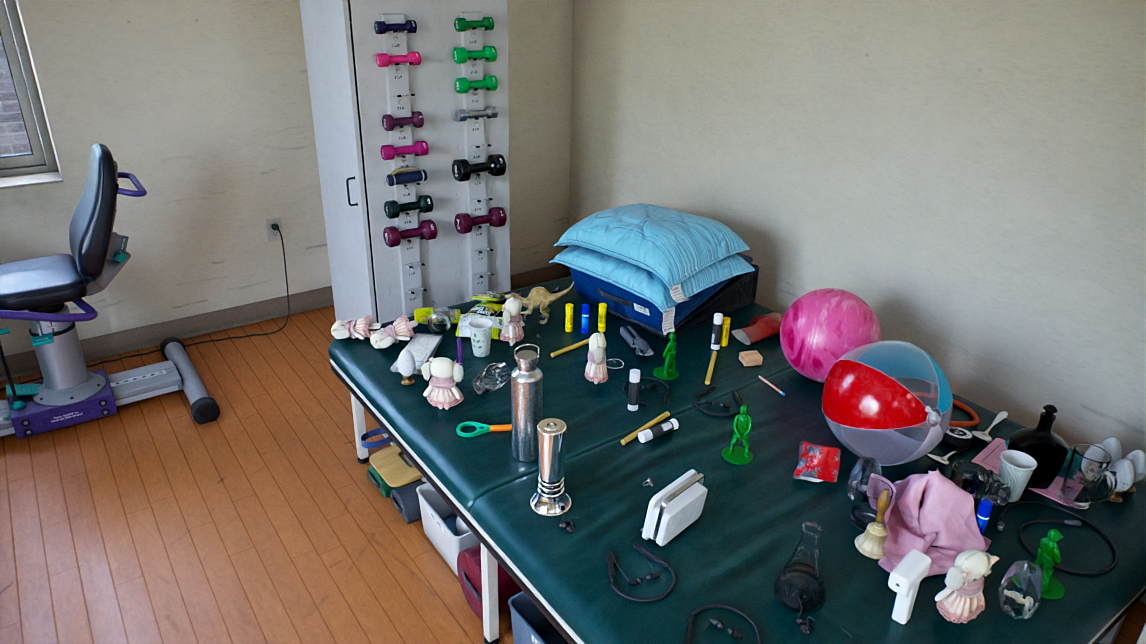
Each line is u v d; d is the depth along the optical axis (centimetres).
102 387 303.2
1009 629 155.4
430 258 314.6
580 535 177.4
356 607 221.8
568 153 419.0
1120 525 185.1
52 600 221.4
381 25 264.6
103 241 276.5
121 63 317.2
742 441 213.4
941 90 246.8
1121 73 206.4
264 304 387.6
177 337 368.0
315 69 296.8
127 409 312.5
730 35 311.3
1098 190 217.0
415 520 255.2
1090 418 232.4
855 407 195.3
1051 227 229.3
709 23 318.9
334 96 286.6
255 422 306.3
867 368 196.2
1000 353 250.4
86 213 279.9
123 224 338.3
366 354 253.3
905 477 200.3
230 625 214.9
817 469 195.4
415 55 275.2
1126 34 203.5
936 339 267.7
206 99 340.3
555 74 396.7
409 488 259.1
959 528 174.5
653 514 171.4
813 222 298.8
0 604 219.7
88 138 319.6
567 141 415.8
